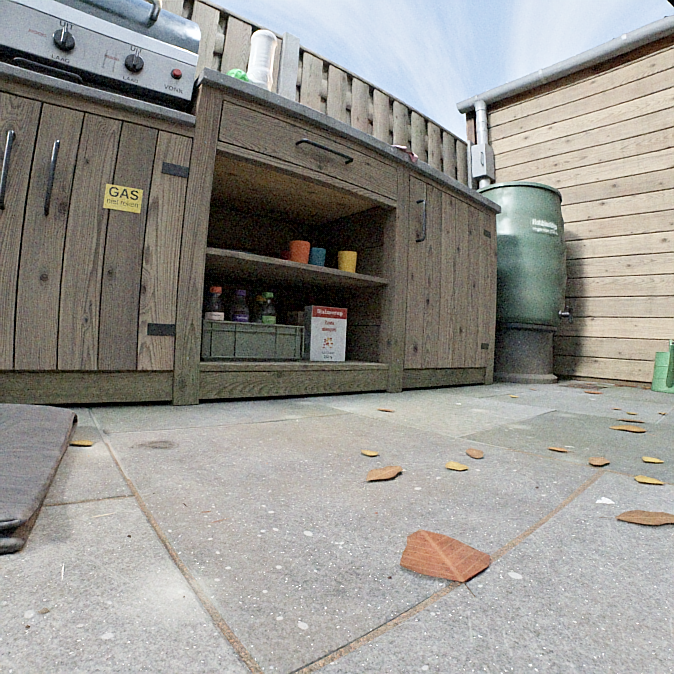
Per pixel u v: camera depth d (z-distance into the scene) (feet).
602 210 7.134
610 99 6.794
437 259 5.197
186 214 3.133
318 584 0.897
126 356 2.898
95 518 1.111
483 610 0.782
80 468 1.520
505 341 6.913
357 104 7.040
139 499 1.320
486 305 6.035
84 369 2.703
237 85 3.223
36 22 2.301
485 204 5.855
